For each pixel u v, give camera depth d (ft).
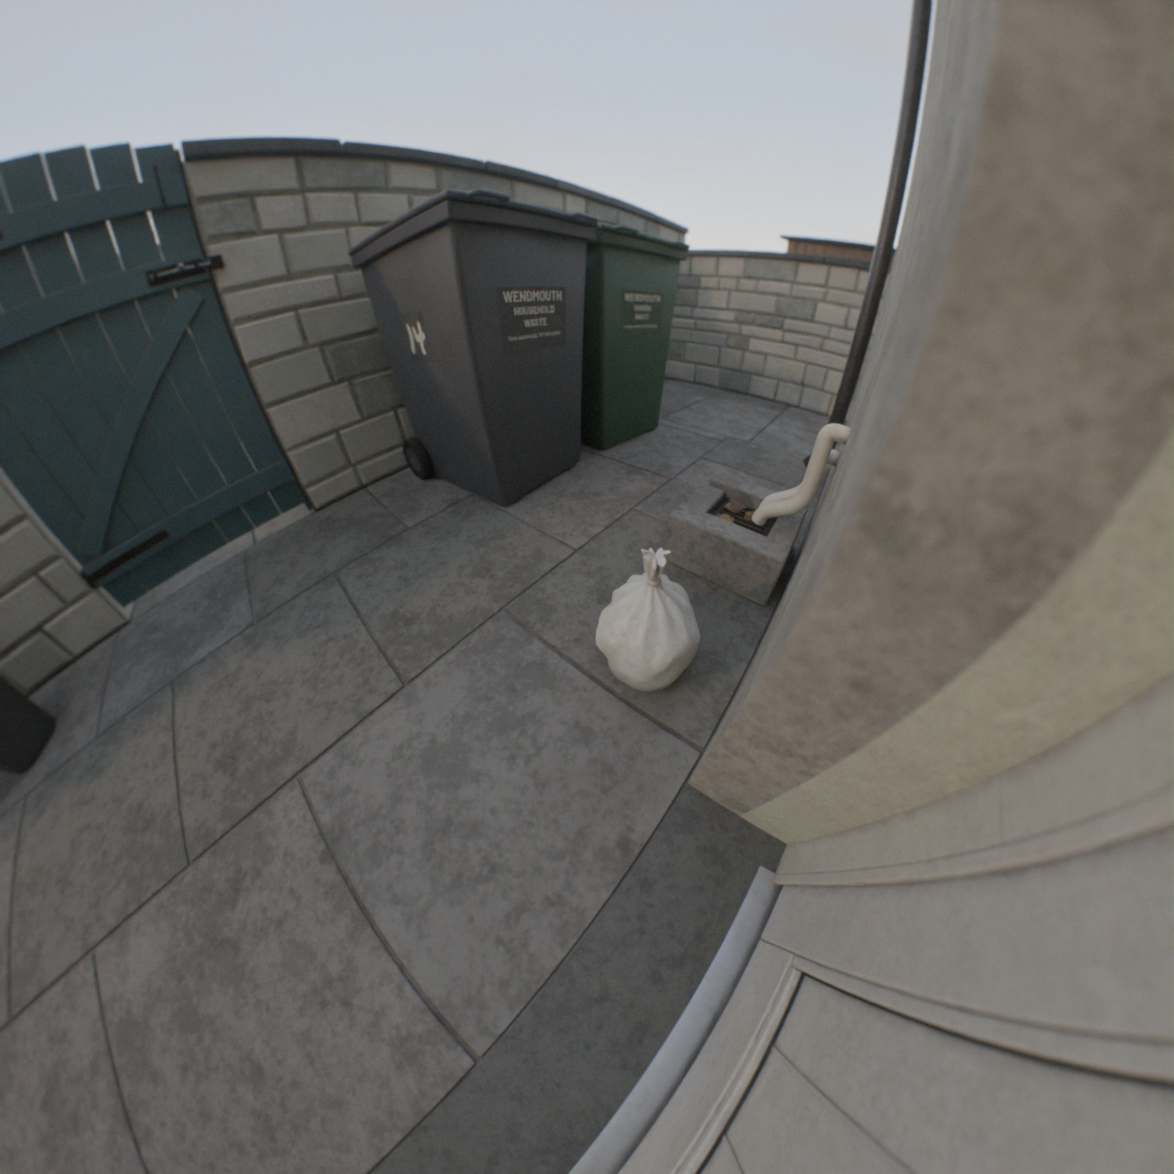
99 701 1.357
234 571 2.900
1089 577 0.290
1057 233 0.166
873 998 0.416
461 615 2.665
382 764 1.674
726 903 1.229
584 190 4.911
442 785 1.637
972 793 0.555
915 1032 0.286
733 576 2.831
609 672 2.316
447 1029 0.732
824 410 7.843
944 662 0.512
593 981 0.964
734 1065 0.530
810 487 2.362
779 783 1.123
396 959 0.924
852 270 5.693
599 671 2.320
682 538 2.969
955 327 0.294
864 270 5.568
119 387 1.552
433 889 1.206
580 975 0.982
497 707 2.065
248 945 0.734
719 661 2.391
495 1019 0.797
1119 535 0.244
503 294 2.619
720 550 2.774
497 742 1.881
